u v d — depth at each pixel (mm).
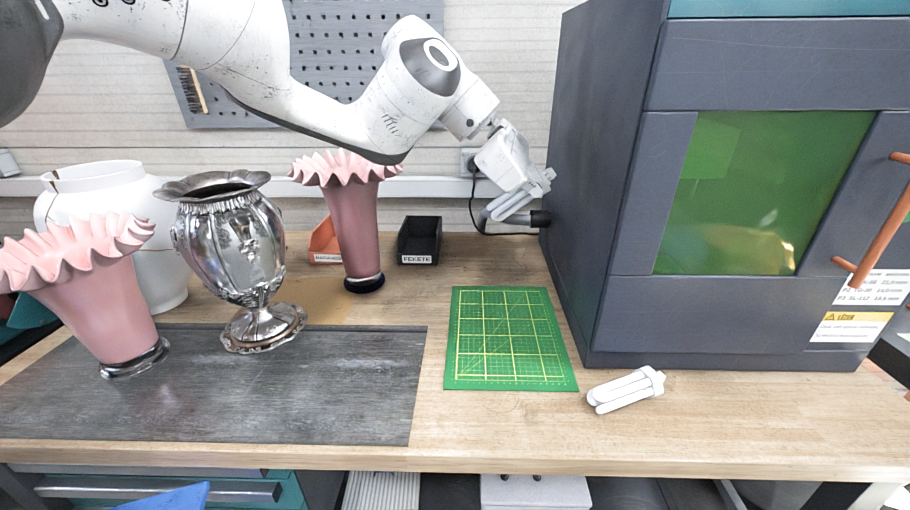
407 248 1011
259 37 301
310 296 816
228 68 311
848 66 380
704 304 532
